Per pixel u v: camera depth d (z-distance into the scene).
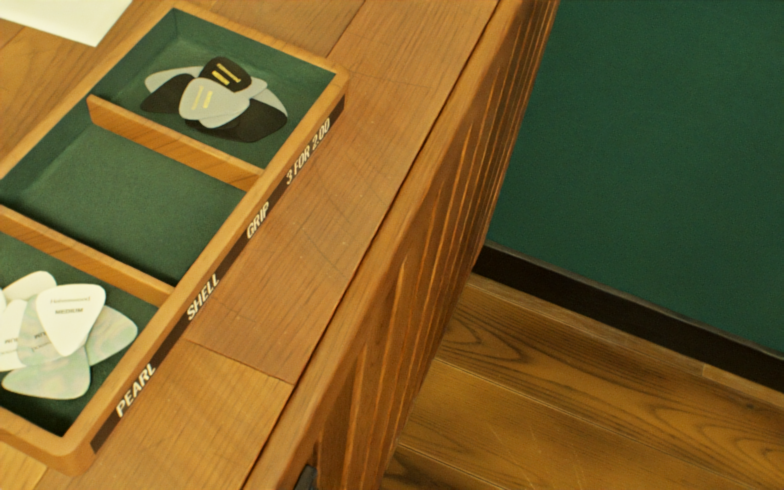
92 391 0.313
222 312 0.343
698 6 0.974
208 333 0.337
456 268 1.024
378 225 0.376
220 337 0.337
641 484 1.319
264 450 0.313
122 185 0.368
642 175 1.203
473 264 1.393
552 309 1.486
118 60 0.385
